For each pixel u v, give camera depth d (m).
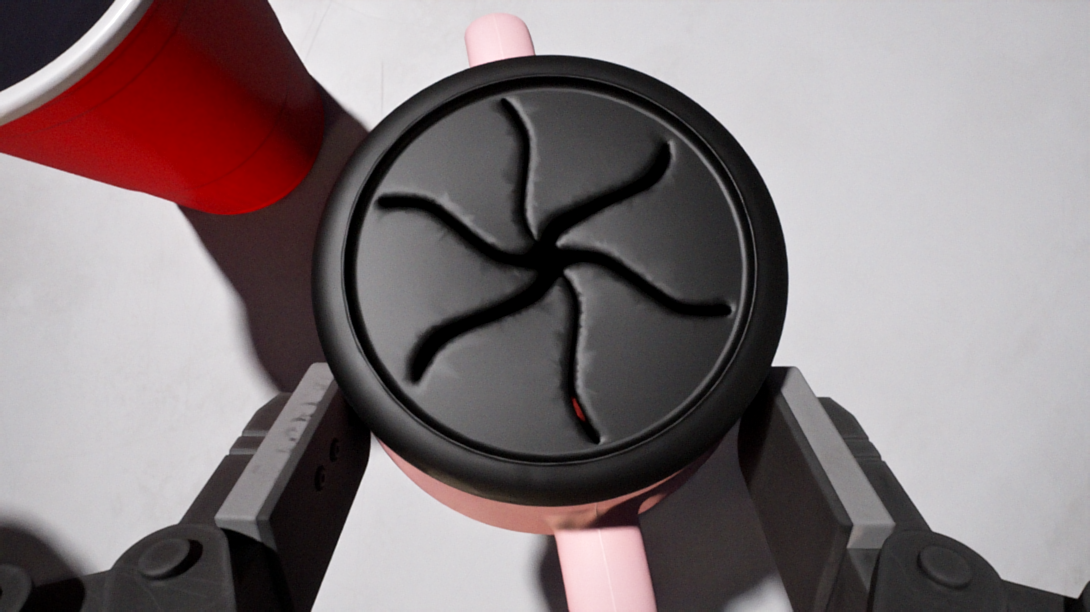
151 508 0.198
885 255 0.213
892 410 0.208
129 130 0.126
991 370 0.210
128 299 0.205
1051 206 0.217
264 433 0.094
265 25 0.152
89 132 0.120
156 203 0.208
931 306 0.212
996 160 0.218
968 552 0.068
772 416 0.096
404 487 0.201
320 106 0.206
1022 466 0.207
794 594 0.087
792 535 0.088
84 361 0.203
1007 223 0.215
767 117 0.217
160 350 0.204
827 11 0.222
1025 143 0.219
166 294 0.205
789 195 0.214
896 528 0.078
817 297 0.211
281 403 0.101
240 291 0.206
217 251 0.207
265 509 0.075
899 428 0.207
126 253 0.206
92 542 0.197
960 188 0.216
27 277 0.205
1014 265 0.214
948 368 0.210
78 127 0.117
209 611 0.062
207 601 0.063
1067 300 0.213
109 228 0.207
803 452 0.085
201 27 0.123
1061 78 0.221
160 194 0.172
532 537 0.201
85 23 0.178
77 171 0.140
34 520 0.197
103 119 0.118
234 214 0.209
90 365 0.202
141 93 0.119
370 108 0.214
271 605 0.078
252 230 0.208
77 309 0.204
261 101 0.157
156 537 0.070
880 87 0.219
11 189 0.207
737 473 0.204
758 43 0.220
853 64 0.220
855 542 0.075
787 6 0.221
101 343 0.203
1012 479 0.207
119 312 0.204
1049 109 0.220
